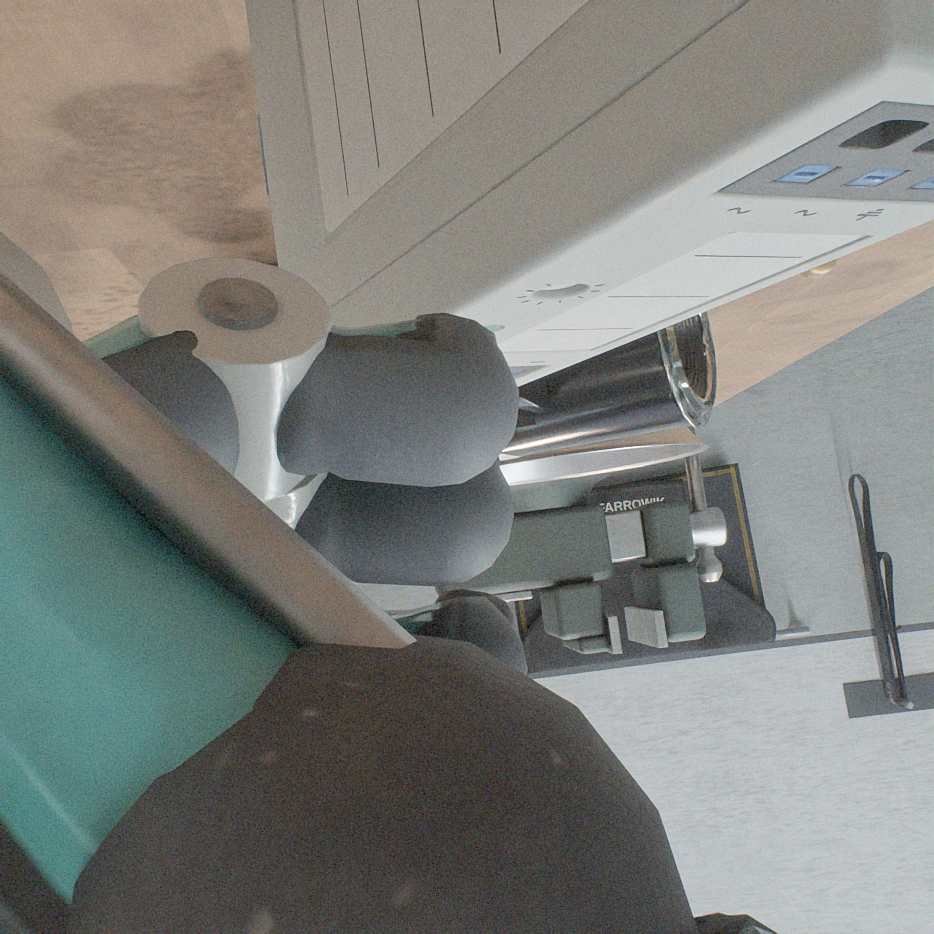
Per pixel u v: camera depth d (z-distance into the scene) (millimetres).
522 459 530
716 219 82
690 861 2681
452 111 99
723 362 545
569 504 958
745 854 2689
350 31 116
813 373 2824
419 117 104
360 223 116
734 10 68
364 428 57
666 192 75
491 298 97
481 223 95
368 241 115
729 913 2673
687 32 72
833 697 2738
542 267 89
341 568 68
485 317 104
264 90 138
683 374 235
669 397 236
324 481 66
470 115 96
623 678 2720
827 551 2776
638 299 106
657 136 75
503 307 101
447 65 99
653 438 539
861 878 2695
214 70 181
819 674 2743
